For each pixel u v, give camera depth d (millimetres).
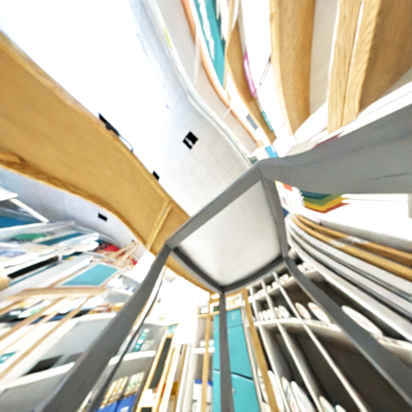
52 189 4242
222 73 1011
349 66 332
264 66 670
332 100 366
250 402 842
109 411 1795
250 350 945
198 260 397
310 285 242
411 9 318
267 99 816
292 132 707
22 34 2583
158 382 2092
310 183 80
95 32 2370
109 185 482
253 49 694
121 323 134
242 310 1263
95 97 2762
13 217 4931
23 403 1708
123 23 2264
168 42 1480
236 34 782
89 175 464
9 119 400
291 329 942
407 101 520
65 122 379
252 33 672
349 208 901
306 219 1541
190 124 2962
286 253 332
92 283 911
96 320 2044
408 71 363
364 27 307
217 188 3931
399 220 802
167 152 3388
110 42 2375
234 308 1382
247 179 228
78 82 2709
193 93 2145
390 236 908
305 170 78
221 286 486
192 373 1364
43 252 857
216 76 1109
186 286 4428
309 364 925
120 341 130
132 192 497
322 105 619
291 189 1532
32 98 365
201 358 1497
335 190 67
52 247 958
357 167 57
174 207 484
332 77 348
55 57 2620
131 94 2617
